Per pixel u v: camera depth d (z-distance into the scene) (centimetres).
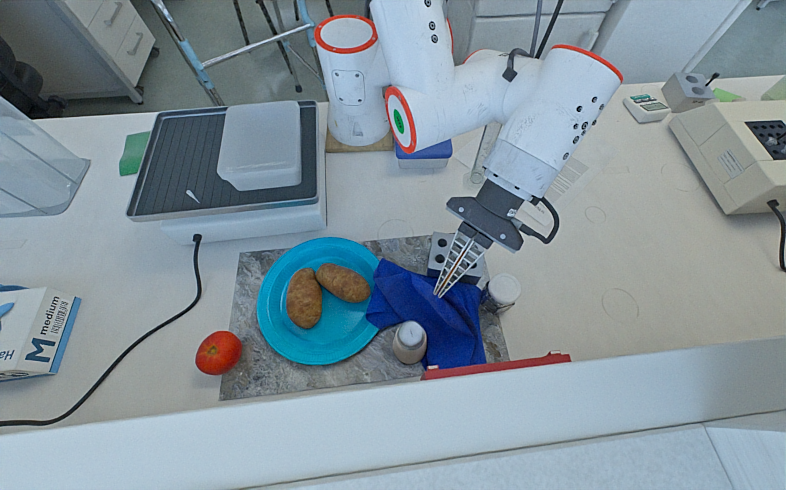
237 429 26.6
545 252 64.0
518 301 59.1
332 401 27.8
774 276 62.7
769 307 59.7
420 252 62.9
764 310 59.4
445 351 52.0
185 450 25.9
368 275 59.8
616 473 25.4
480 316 57.3
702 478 25.4
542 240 37.1
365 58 58.2
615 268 62.7
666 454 26.1
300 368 52.6
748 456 24.0
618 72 30.4
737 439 24.7
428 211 67.9
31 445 25.8
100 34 179.1
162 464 25.4
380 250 62.9
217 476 25.1
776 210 62.8
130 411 49.5
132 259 61.2
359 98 64.6
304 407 27.5
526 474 25.3
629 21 140.7
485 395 28.3
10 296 50.9
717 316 58.6
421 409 27.7
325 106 82.1
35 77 133.1
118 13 193.6
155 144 59.1
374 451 26.2
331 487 24.6
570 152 33.9
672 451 26.2
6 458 25.4
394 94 36.6
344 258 61.7
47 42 174.4
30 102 129.7
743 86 89.7
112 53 186.3
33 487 24.6
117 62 189.3
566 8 138.6
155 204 53.0
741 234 67.0
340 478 25.0
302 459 25.8
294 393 51.1
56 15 164.1
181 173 56.1
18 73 130.1
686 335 56.9
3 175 69.2
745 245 65.8
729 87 89.4
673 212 69.2
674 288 61.0
